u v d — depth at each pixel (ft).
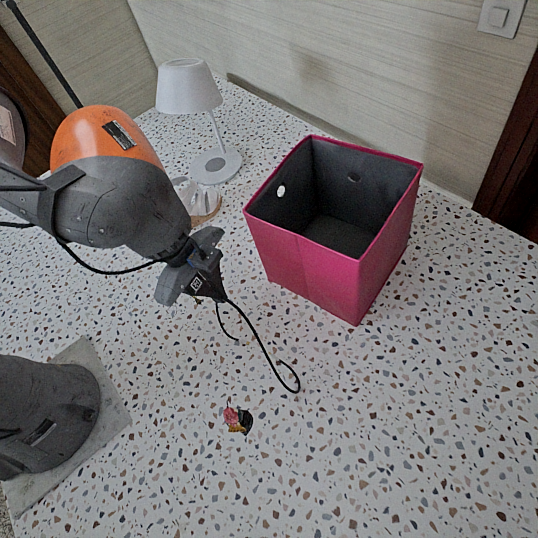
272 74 4.696
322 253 2.226
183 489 2.402
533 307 2.637
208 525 2.265
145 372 2.920
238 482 2.366
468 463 2.195
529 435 2.216
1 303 3.625
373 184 2.756
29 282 3.714
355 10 3.142
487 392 2.388
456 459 2.217
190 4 5.182
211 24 5.081
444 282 2.873
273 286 3.146
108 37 7.004
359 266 2.102
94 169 1.328
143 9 6.533
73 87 7.114
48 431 2.434
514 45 2.378
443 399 2.413
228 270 3.331
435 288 2.859
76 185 1.287
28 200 1.296
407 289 2.898
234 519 2.257
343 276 2.288
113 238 1.429
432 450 2.266
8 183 1.280
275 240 2.466
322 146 2.772
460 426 2.309
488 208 3.309
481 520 2.039
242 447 2.478
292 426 2.493
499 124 2.786
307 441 2.424
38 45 3.851
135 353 3.033
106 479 2.526
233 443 2.503
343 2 3.186
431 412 2.383
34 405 2.325
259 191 2.539
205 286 2.020
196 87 3.181
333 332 2.813
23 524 2.465
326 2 3.327
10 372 2.129
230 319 3.044
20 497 2.522
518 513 2.026
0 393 2.041
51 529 2.416
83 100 7.358
